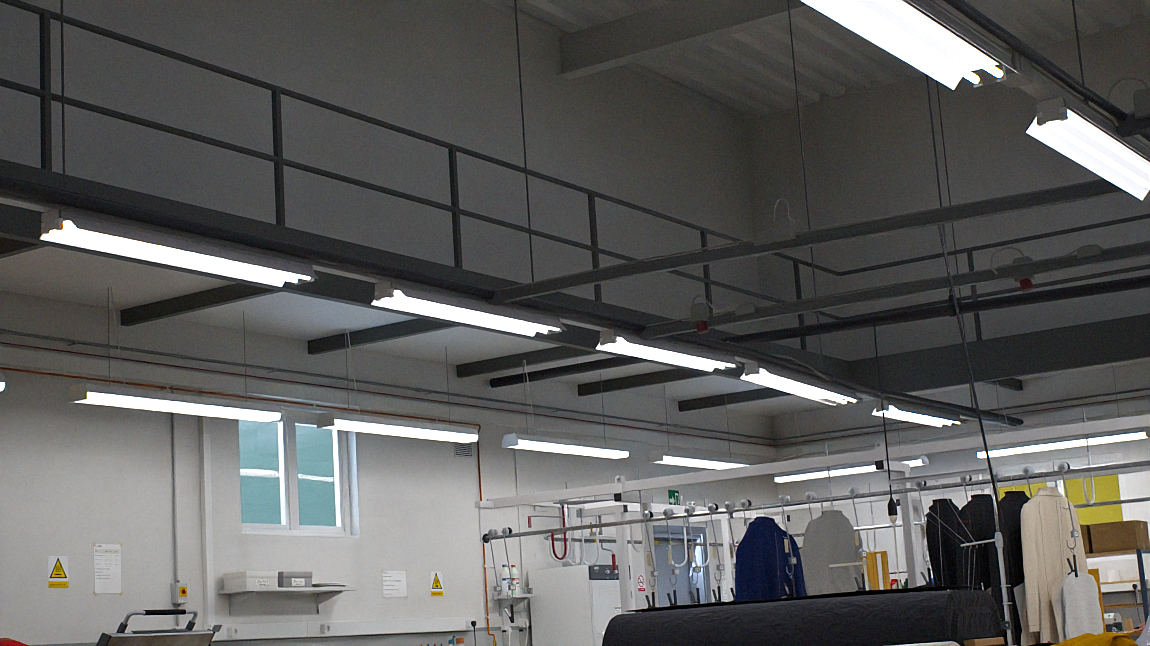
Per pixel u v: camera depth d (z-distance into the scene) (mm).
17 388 10420
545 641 14183
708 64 17322
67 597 10483
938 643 2060
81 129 11160
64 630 10426
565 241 13134
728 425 17731
